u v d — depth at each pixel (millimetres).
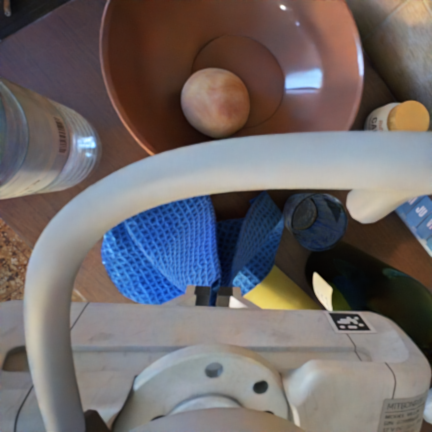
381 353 165
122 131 377
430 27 353
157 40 350
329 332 177
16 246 1088
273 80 406
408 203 450
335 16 358
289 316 187
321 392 128
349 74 368
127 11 309
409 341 173
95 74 367
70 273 59
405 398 138
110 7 293
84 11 360
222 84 331
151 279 390
